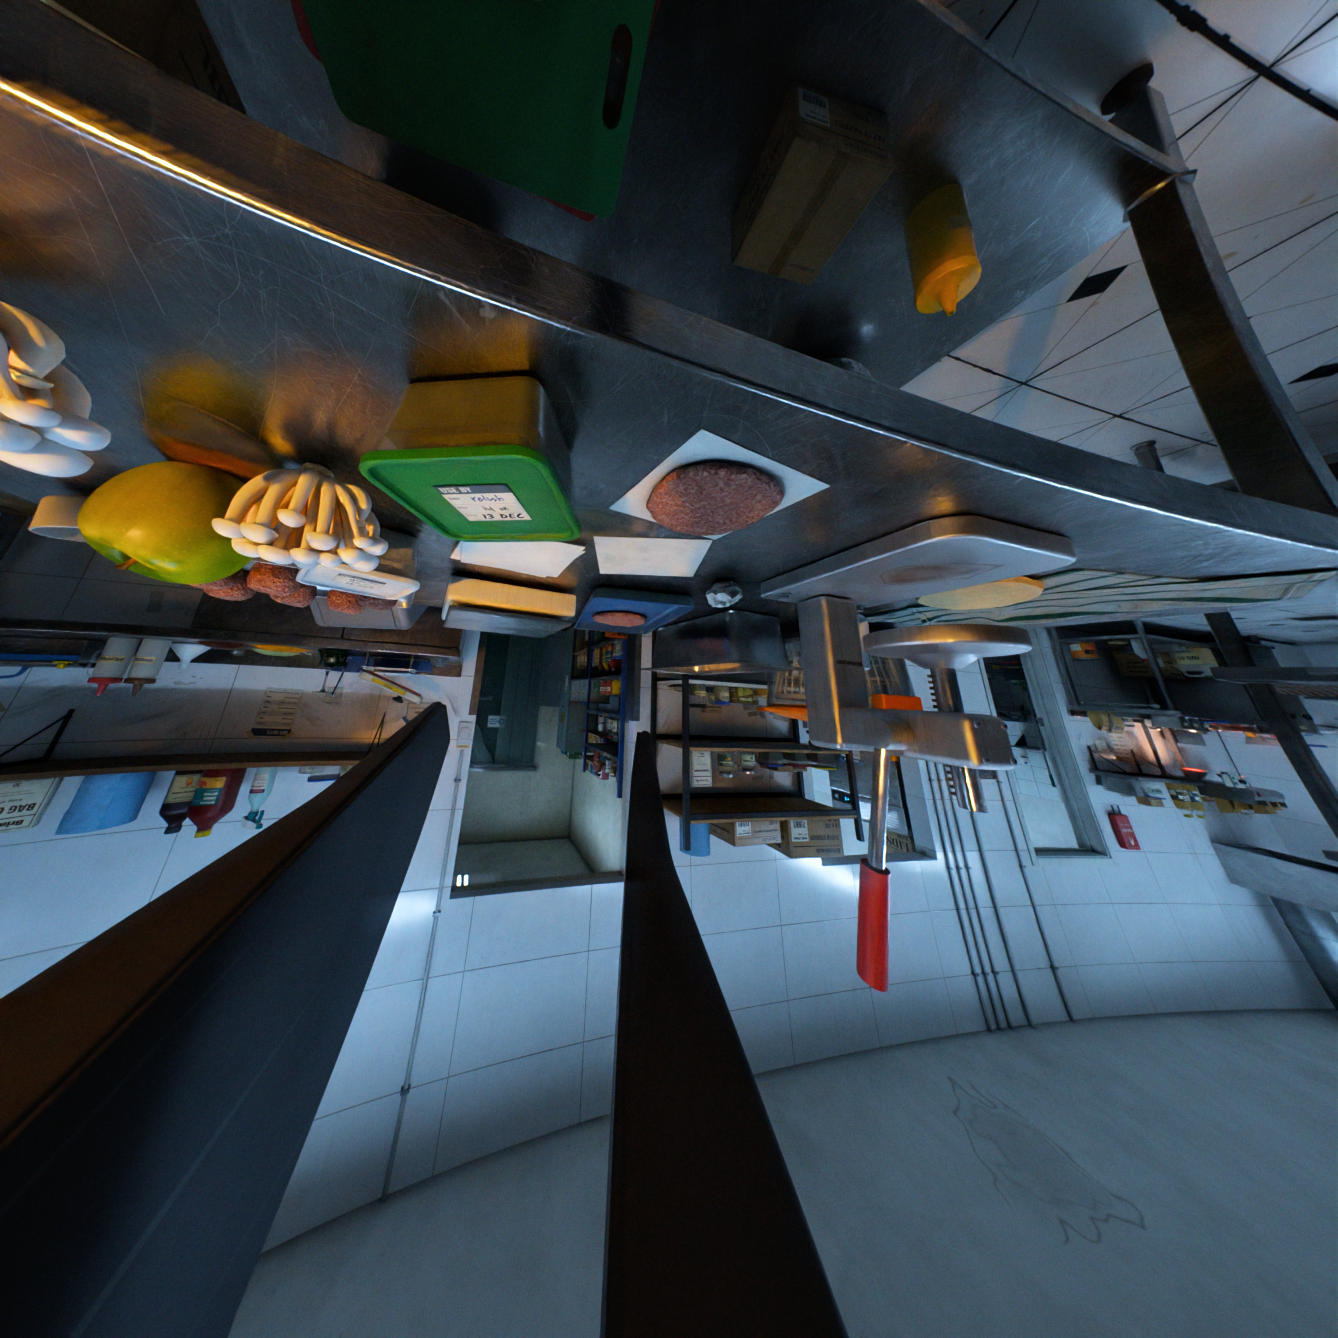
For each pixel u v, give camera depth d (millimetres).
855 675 499
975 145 610
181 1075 51
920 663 406
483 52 524
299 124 623
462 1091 1906
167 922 52
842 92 561
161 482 300
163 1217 53
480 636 2420
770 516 365
